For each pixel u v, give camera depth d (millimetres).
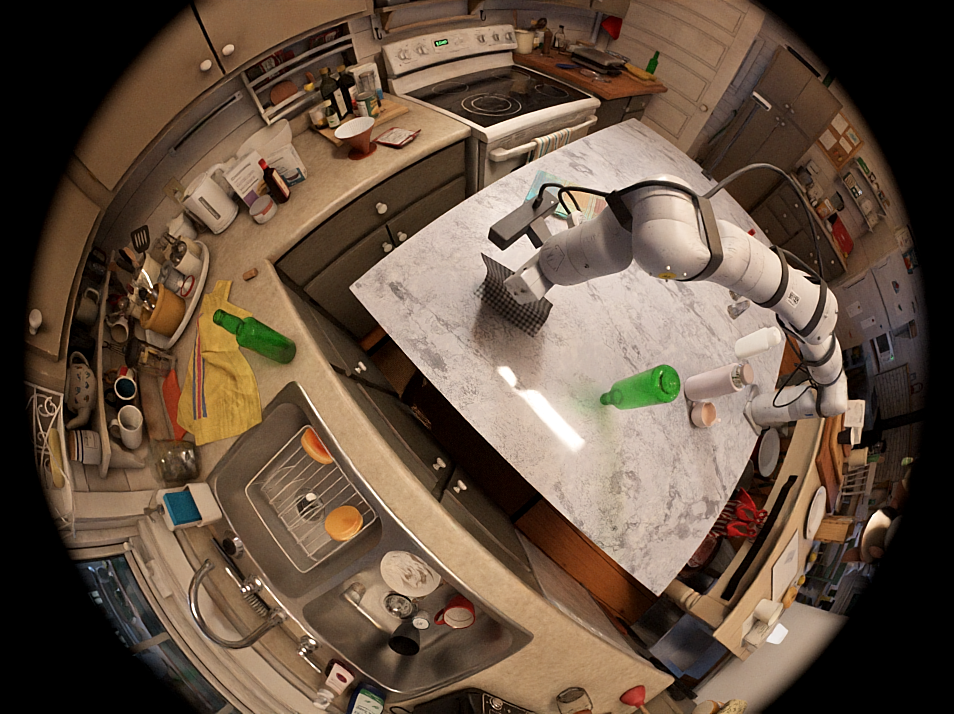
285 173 621
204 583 277
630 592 1124
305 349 542
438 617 514
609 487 519
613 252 260
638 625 1034
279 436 583
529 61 898
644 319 618
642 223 199
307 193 666
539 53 934
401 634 467
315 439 570
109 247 323
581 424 554
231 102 427
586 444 544
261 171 569
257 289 581
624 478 524
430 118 763
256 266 600
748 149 1260
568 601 654
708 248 173
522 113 773
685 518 491
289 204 657
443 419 1392
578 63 908
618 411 561
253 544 443
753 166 135
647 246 195
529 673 353
